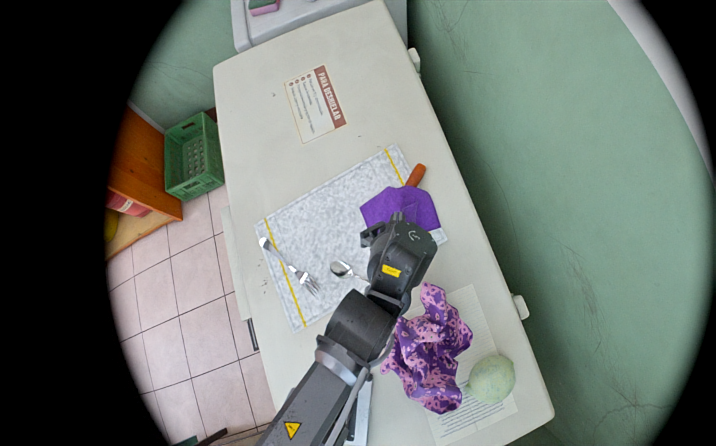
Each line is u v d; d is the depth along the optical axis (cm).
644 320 41.3
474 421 51.6
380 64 69.8
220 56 129.3
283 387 53.3
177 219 147.6
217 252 147.0
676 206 30.4
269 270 58.1
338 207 61.0
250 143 65.3
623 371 49.9
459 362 54.1
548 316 77.0
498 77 62.0
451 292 57.1
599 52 34.2
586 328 59.6
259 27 75.2
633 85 31.1
